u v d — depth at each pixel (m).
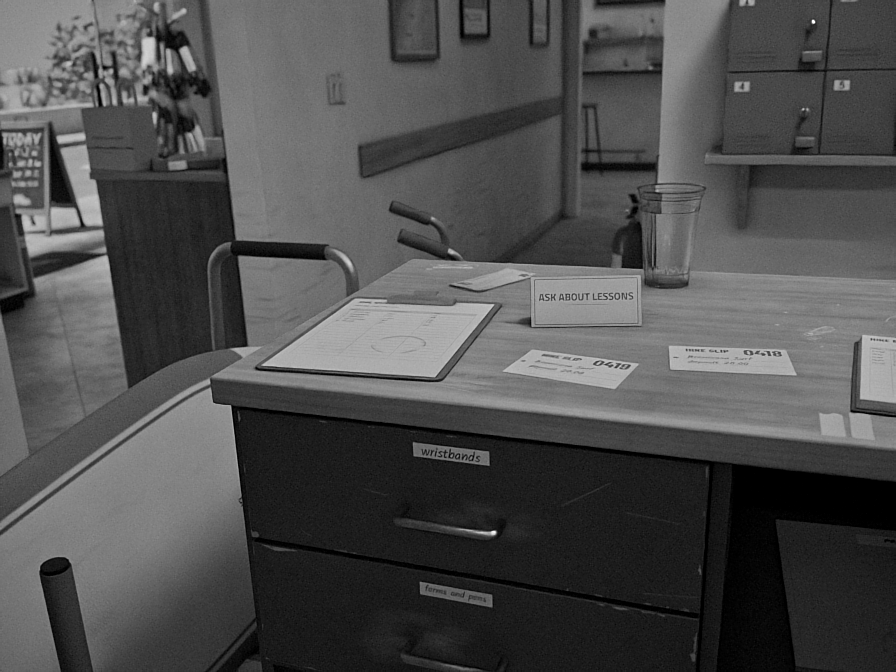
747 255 2.625
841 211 2.499
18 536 1.172
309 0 2.976
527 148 5.808
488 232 5.122
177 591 1.412
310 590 1.037
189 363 1.553
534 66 5.816
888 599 1.032
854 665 0.924
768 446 0.792
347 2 3.238
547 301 1.123
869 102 2.169
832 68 2.175
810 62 2.188
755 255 2.617
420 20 3.882
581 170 9.707
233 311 2.997
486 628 0.965
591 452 0.857
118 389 3.592
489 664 0.979
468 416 0.890
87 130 2.993
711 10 2.457
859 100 2.176
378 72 3.535
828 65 2.176
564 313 1.120
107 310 4.772
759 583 1.085
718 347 1.022
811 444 0.778
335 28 3.165
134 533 1.353
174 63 5.965
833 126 2.214
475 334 1.095
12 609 1.144
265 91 2.760
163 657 1.361
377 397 0.920
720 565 0.866
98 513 1.298
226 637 1.496
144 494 1.385
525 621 0.945
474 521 0.928
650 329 1.099
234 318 3.004
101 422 1.347
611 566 0.888
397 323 1.149
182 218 2.952
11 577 1.151
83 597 1.247
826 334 1.054
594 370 0.963
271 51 2.776
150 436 1.420
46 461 1.244
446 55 4.249
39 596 1.184
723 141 2.312
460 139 4.478
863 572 1.087
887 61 2.128
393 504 0.958
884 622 0.991
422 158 4.052
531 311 1.124
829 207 2.507
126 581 1.322
